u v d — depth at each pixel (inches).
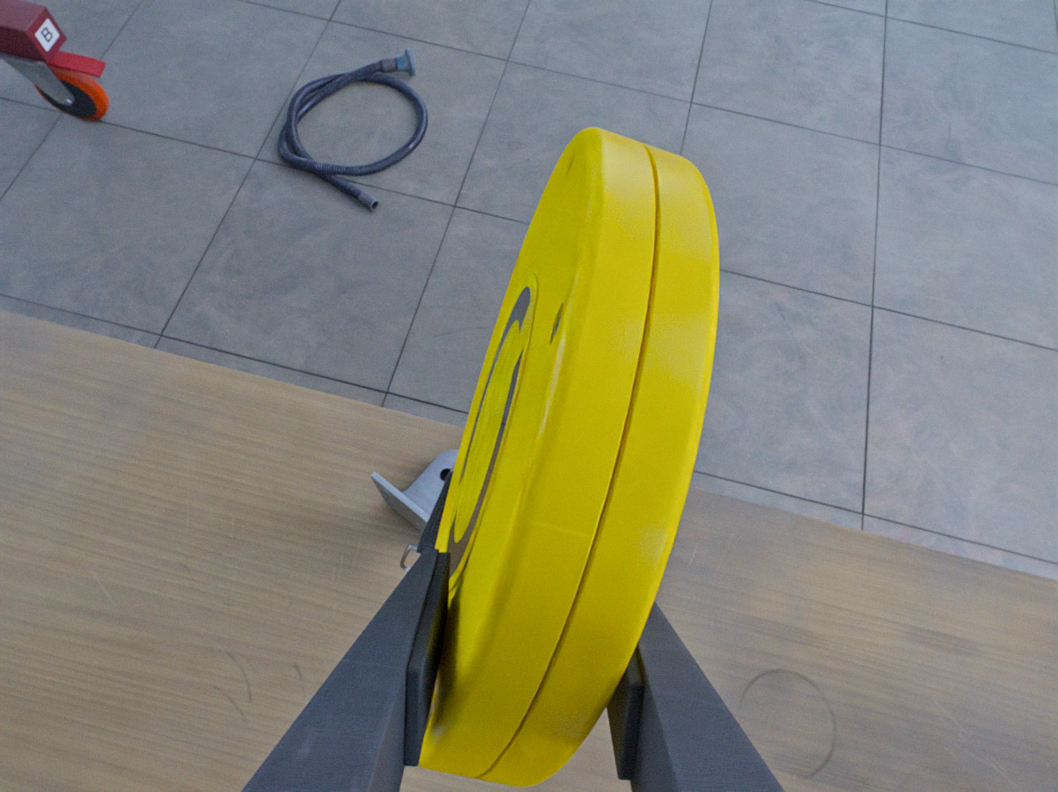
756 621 18.56
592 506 3.13
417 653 3.42
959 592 19.16
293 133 62.82
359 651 3.32
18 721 16.70
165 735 16.74
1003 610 19.02
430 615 3.77
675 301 3.38
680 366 3.27
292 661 17.56
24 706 16.84
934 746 17.54
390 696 3.00
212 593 18.12
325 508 19.18
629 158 4.01
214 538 18.69
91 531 18.60
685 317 3.36
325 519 19.06
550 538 3.12
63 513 18.75
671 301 3.37
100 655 17.38
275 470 19.54
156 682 17.20
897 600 18.98
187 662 17.42
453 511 6.35
